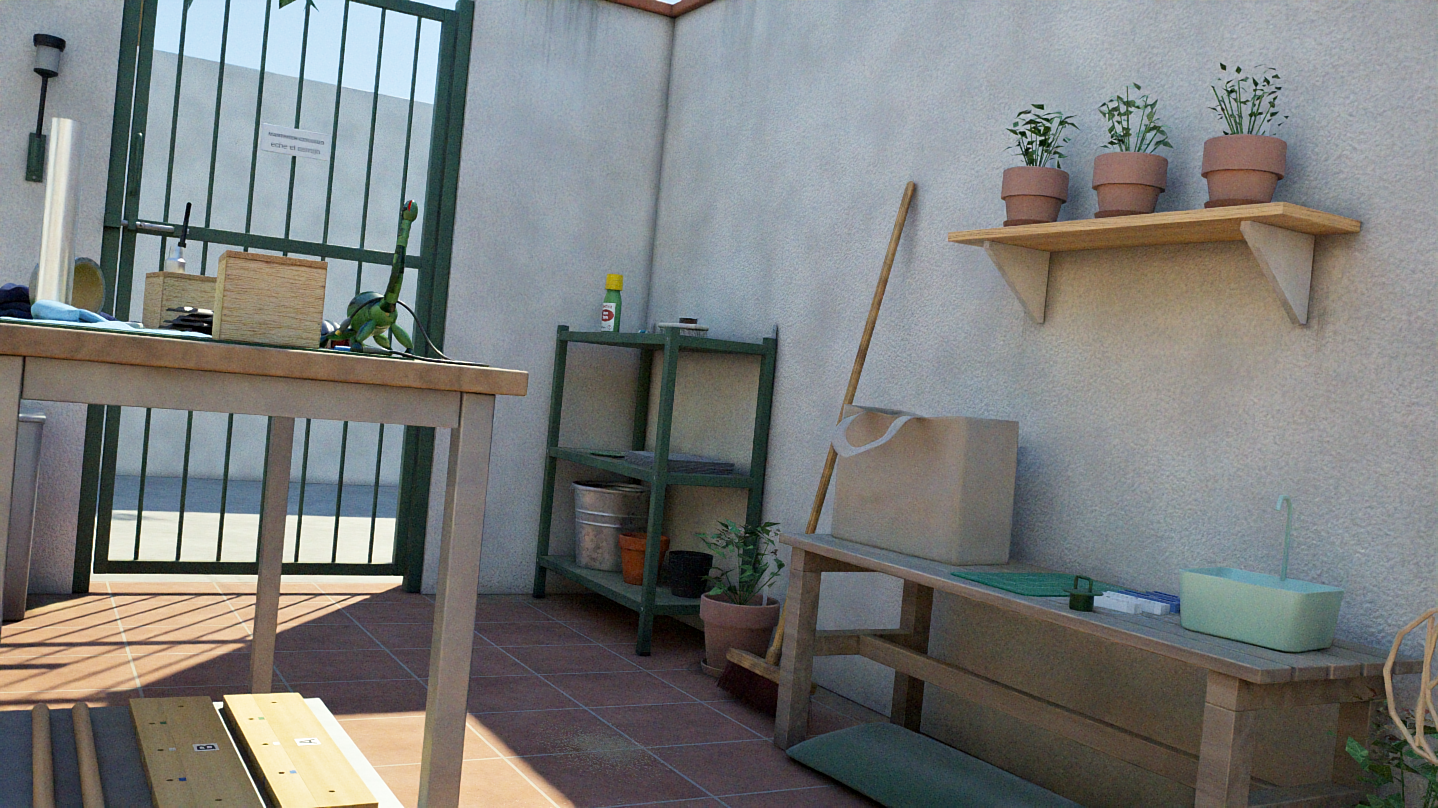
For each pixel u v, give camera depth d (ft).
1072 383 8.294
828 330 10.853
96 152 11.192
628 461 11.936
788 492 11.213
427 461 12.940
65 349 4.019
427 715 4.875
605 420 13.856
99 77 11.167
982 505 7.930
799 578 8.539
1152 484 7.647
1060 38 8.632
